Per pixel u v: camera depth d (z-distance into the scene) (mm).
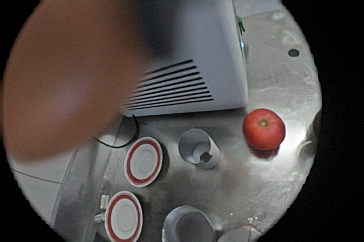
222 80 199
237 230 123
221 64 174
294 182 170
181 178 272
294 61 248
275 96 244
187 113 338
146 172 317
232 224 190
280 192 175
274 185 185
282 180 182
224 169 238
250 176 210
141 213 262
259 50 307
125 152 391
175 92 252
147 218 267
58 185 311
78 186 335
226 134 265
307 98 207
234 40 145
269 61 281
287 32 283
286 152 196
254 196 193
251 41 332
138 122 421
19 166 247
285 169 186
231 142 253
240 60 170
